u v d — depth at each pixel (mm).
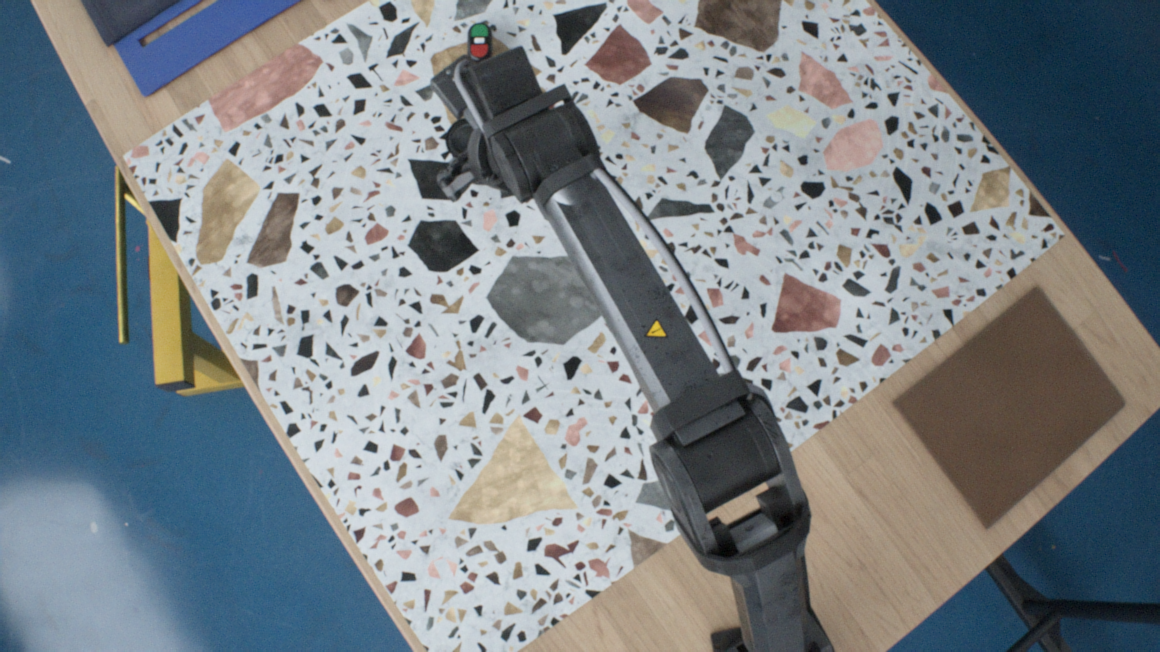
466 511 936
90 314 1820
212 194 1015
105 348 1804
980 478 949
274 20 1072
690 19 1080
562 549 928
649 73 1060
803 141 1043
